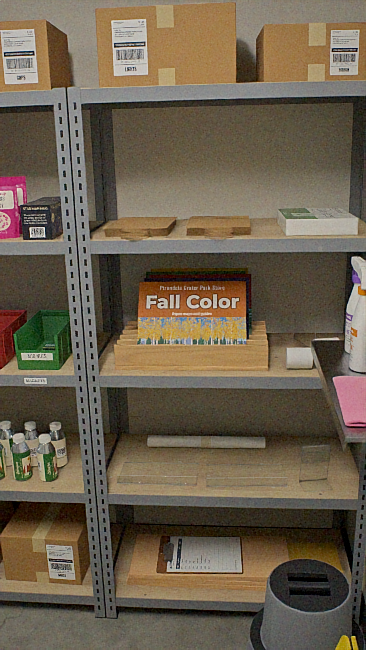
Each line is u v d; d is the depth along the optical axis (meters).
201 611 2.329
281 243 1.850
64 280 2.421
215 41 1.756
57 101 1.782
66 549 2.294
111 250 1.899
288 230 1.881
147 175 2.279
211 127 2.211
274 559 2.368
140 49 1.778
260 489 2.148
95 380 2.025
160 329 2.090
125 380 2.019
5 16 2.158
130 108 2.207
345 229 1.872
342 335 2.348
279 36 1.743
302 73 1.769
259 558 2.376
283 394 2.482
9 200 1.949
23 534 2.321
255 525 2.667
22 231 2.062
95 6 2.126
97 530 2.192
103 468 2.117
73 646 2.176
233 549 2.427
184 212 2.307
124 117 2.226
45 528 2.354
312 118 2.174
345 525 2.631
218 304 2.090
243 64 2.141
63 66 2.010
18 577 2.361
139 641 2.193
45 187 2.322
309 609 1.779
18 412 2.604
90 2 2.123
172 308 2.101
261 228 2.040
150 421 2.565
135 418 2.567
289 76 1.773
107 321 2.448
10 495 2.184
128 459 2.372
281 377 1.972
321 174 2.226
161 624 2.270
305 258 2.318
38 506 2.498
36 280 2.430
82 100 1.778
